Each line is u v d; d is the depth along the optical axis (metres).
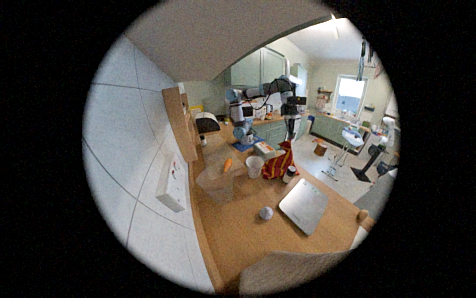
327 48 1.144
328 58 1.549
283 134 1.800
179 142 0.342
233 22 0.088
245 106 1.214
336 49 1.021
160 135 0.195
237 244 0.176
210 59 0.247
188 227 0.150
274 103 2.060
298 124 1.981
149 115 0.149
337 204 0.224
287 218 0.238
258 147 0.560
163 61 0.174
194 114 1.223
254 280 0.052
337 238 0.119
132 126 0.090
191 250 0.100
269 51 1.087
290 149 0.382
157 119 0.189
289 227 0.208
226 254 0.148
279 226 0.218
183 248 0.086
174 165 0.179
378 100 0.885
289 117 0.350
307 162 1.642
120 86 0.059
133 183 0.067
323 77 2.166
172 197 0.121
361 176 0.956
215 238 0.189
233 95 0.455
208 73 0.431
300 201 0.275
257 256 0.141
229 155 0.593
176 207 0.135
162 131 0.213
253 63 1.087
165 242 0.063
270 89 0.374
